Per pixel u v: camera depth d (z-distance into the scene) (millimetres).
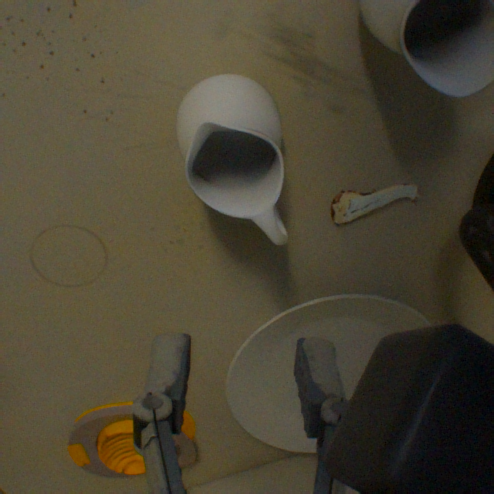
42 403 627
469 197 553
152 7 442
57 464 677
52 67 456
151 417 203
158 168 508
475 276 601
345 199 537
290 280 580
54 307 568
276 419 656
